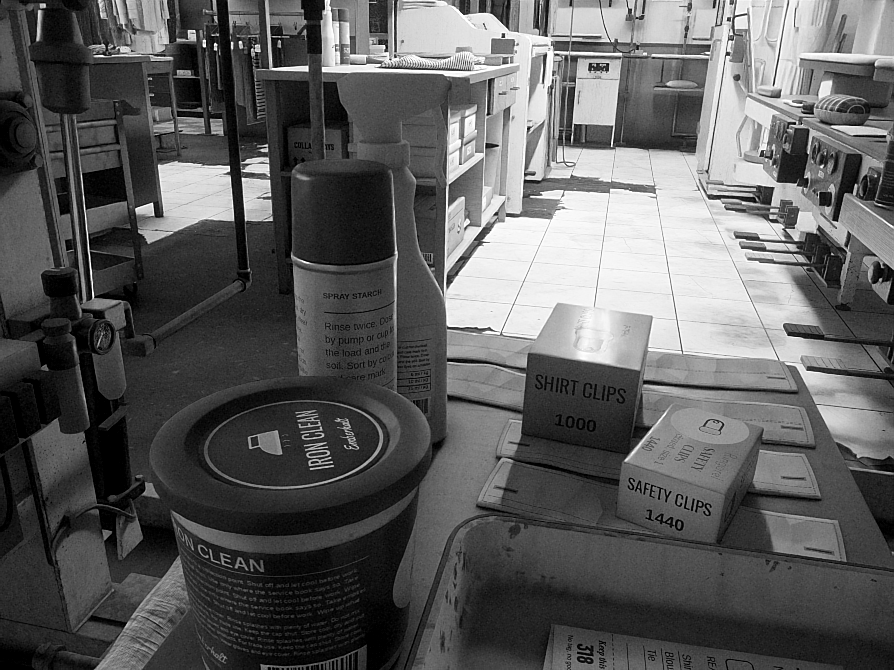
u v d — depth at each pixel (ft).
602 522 1.686
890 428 7.144
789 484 1.846
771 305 10.436
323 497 1.032
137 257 9.991
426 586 1.485
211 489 1.044
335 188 1.385
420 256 1.843
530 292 10.737
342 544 1.068
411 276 1.810
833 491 1.834
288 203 10.425
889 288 3.871
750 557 1.387
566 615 1.405
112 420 3.755
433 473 1.869
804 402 2.288
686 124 25.589
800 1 12.492
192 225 14.080
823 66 10.181
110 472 4.518
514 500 1.757
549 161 20.648
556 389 1.955
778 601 1.392
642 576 1.436
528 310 10.025
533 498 1.768
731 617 1.404
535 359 1.944
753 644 1.347
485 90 11.377
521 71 14.123
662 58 23.786
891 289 3.856
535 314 9.886
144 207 15.327
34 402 3.093
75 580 4.099
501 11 18.284
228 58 4.511
